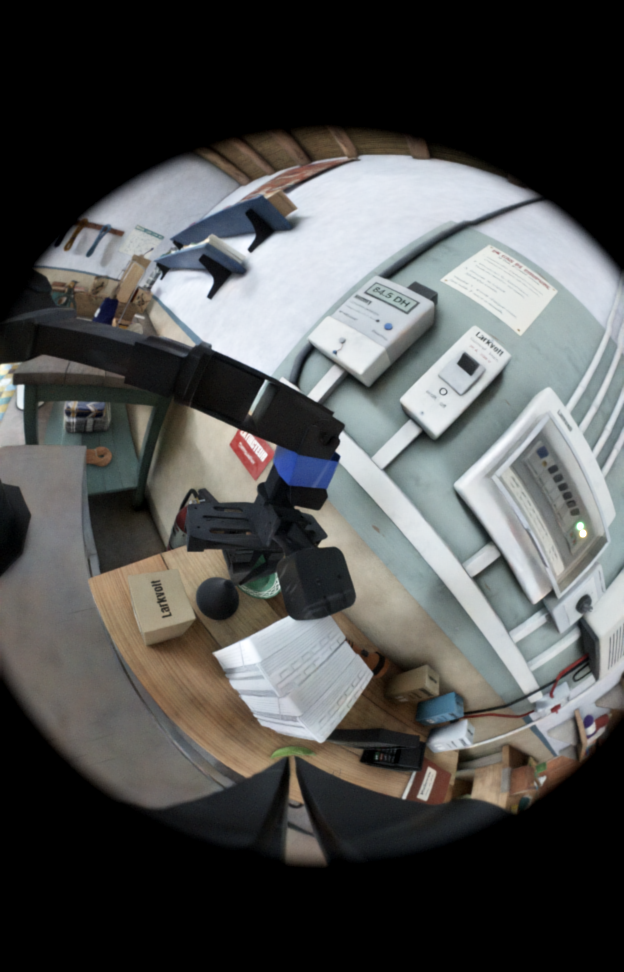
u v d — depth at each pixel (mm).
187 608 169
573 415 188
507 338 223
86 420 593
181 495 727
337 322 293
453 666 372
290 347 438
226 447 569
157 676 144
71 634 103
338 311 291
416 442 345
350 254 316
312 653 188
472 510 294
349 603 134
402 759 168
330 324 299
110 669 123
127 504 844
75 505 221
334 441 150
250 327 481
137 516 860
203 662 205
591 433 169
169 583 172
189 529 141
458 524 331
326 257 343
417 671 340
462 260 198
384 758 168
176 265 635
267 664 149
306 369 409
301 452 144
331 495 429
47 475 173
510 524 246
